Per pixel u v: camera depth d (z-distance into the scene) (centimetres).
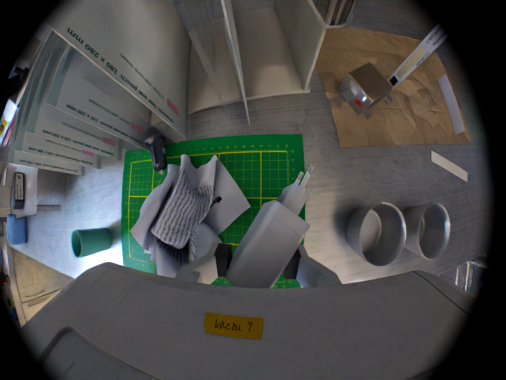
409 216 11.5
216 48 17.9
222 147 17.0
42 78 7.3
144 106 17.2
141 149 19.2
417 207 11.0
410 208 12.1
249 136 16.5
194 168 17.2
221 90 17.2
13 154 9.5
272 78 16.1
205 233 15.4
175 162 18.0
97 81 9.8
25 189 20.8
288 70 15.8
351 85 12.7
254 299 5.0
